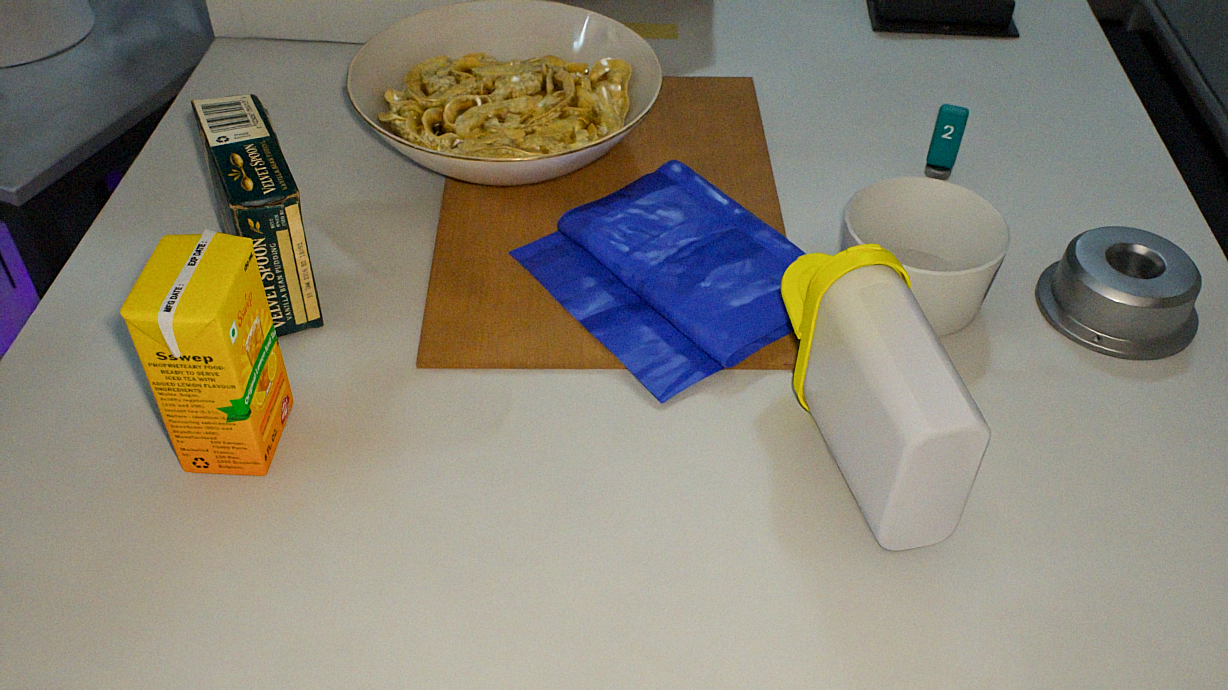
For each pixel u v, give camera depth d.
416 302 0.617
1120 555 0.501
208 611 0.470
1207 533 0.511
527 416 0.555
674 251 0.611
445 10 0.746
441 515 0.509
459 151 0.651
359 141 0.732
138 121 0.945
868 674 0.455
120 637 0.461
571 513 0.511
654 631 0.467
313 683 0.447
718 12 0.875
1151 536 0.509
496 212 0.672
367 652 0.457
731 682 0.451
